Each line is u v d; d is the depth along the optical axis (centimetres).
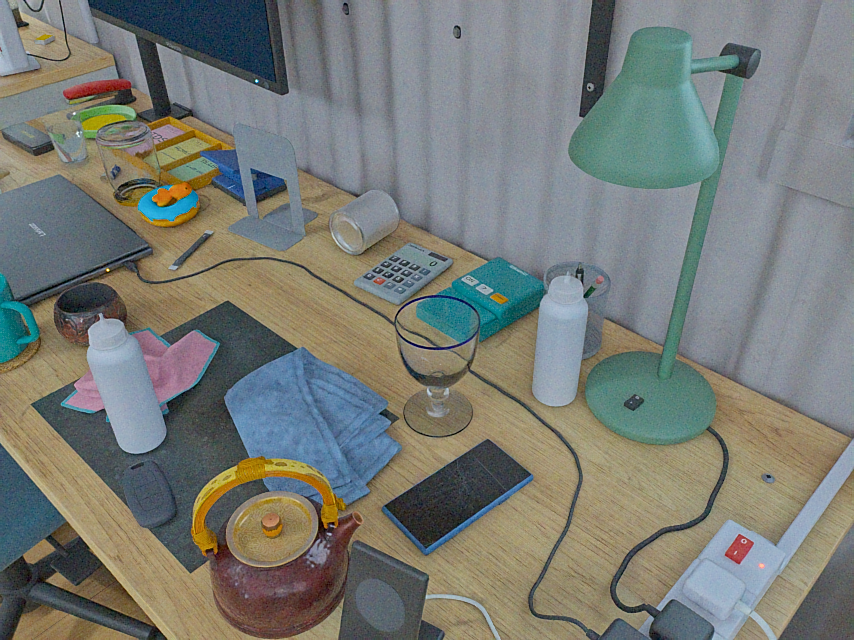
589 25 88.6
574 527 79.5
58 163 145.6
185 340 99.2
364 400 91.2
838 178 78.1
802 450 87.1
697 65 63.5
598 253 104.9
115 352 80.3
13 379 98.8
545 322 86.1
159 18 123.3
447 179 120.9
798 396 94.0
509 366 98.9
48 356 102.2
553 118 100.6
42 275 112.9
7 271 113.8
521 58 99.1
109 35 175.7
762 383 97.3
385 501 82.5
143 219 129.2
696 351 101.4
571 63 94.2
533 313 107.4
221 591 69.7
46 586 146.2
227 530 70.9
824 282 86.3
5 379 98.9
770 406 92.5
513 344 102.3
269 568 68.5
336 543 72.2
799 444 87.8
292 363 92.6
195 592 74.5
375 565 63.7
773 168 82.3
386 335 104.3
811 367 90.8
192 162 142.8
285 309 109.2
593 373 94.9
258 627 69.9
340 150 135.3
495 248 121.1
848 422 92.3
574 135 64.0
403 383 96.8
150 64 153.2
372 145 129.0
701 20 80.9
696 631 64.0
